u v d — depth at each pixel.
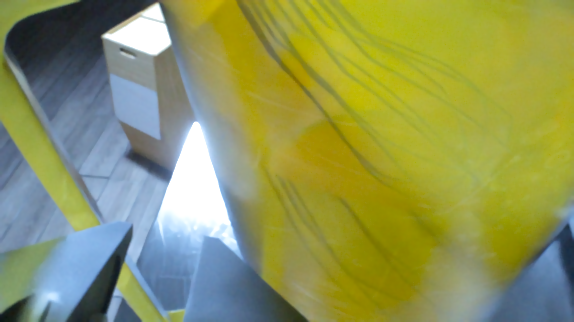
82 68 1.982
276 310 0.088
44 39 2.223
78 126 1.681
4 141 1.647
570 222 0.285
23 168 1.531
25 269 0.080
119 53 1.252
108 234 0.105
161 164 1.489
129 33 1.278
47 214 1.373
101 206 1.388
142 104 1.300
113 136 1.626
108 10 2.403
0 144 1.635
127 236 0.110
